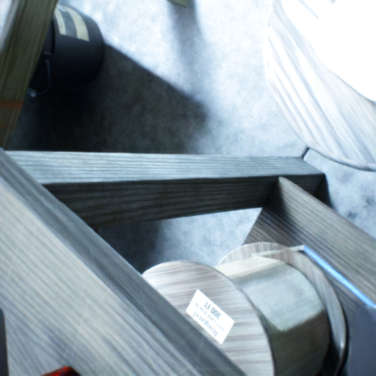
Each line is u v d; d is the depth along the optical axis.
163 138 1.429
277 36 0.737
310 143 0.716
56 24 1.400
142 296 0.445
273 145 1.249
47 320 0.484
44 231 0.483
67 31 1.426
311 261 0.985
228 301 0.795
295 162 1.155
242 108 1.292
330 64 0.680
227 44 1.310
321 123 0.706
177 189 0.805
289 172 1.068
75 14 1.486
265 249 1.029
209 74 1.341
